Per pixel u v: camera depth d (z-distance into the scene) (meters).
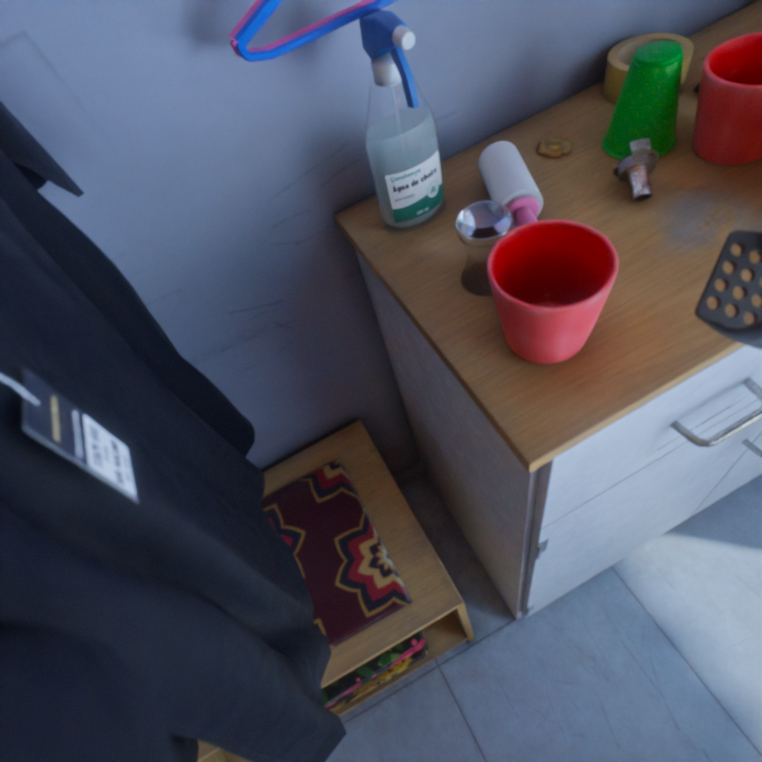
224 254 0.666
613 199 0.587
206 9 0.478
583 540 0.748
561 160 0.648
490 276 0.431
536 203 0.562
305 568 0.885
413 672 1.111
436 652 1.057
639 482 0.649
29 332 0.305
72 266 0.451
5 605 0.193
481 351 0.507
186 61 0.499
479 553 1.143
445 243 0.608
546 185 0.627
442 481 1.124
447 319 0.540
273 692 0.360
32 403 0.230
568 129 0.682
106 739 0.176
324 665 0.529
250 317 0.757
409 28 0.569
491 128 0.710
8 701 0.149
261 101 0.555
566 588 1.008
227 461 0.559
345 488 0.952
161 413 0.443
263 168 0.608
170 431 0.455
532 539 0.656
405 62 0.467
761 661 0.989
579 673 1.042
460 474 0.863
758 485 1.167
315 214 0.684
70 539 0.272
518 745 0.998
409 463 1.310
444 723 1.045
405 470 1.315
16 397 0.231
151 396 0.430
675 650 1.028
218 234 0.642
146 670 0.254
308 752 0.456
